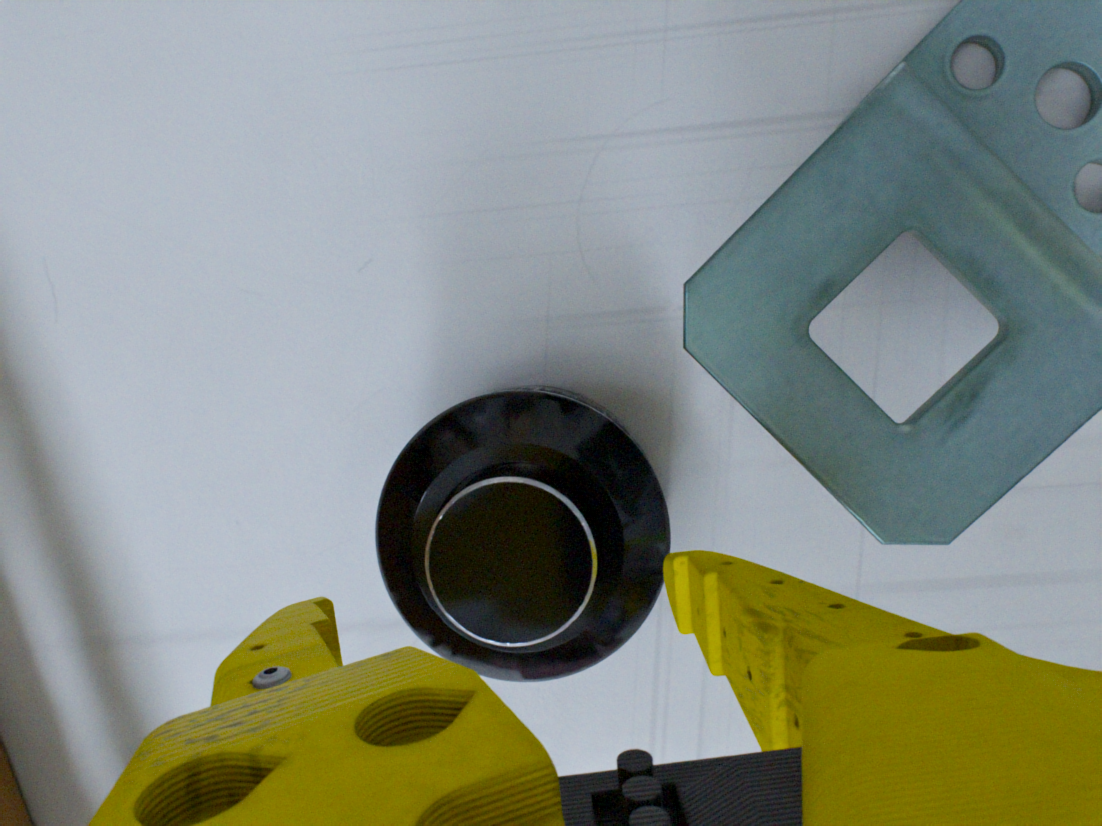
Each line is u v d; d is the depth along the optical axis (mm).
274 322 150
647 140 143
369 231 148
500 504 113
